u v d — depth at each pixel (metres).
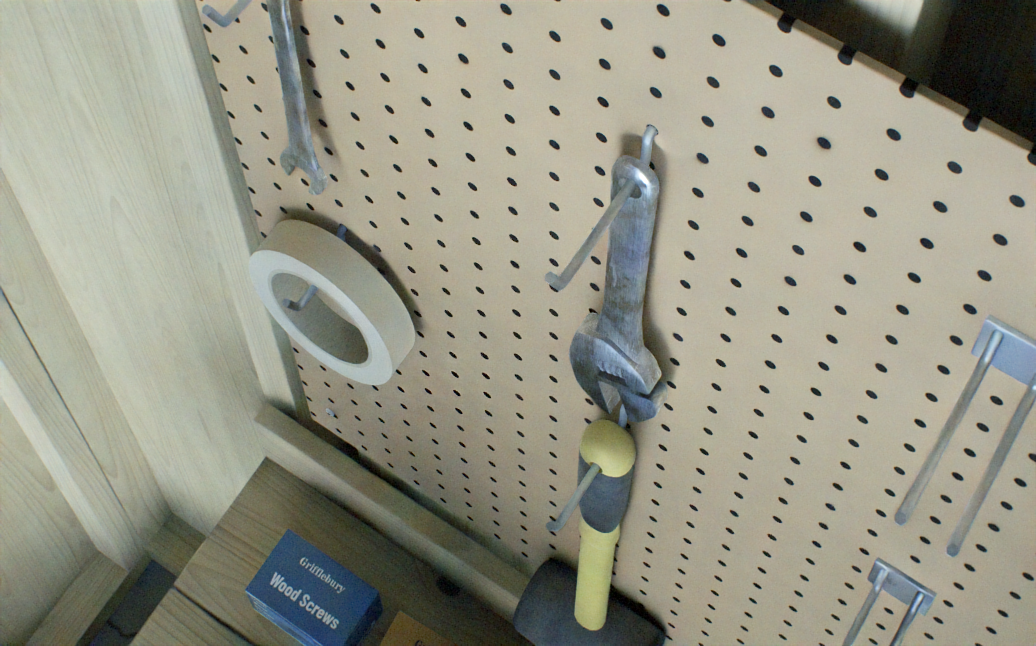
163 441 2.045
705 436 0.899
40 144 1.482
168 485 2.215
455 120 0.804
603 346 0.832
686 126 0.688
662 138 0.706
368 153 0.889
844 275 0.700
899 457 0.788
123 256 1.581
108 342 1.851
